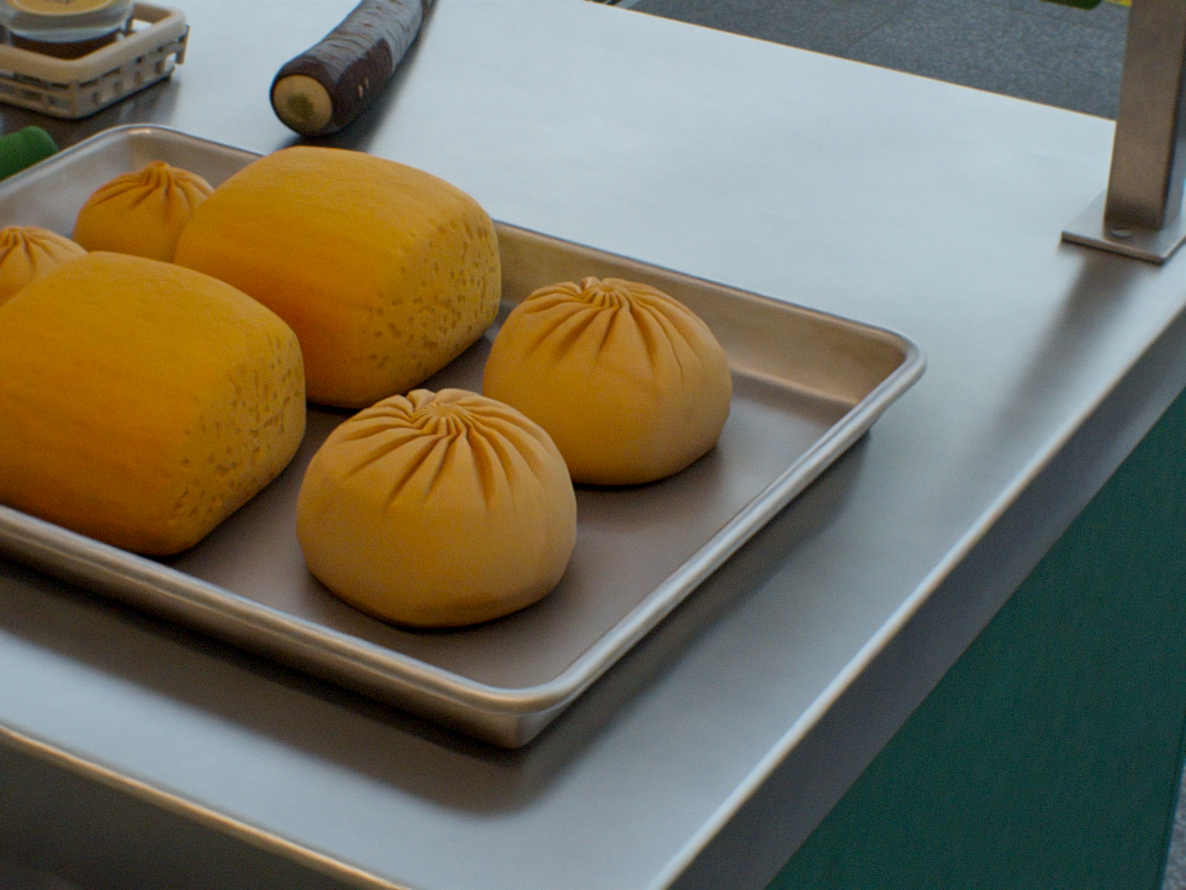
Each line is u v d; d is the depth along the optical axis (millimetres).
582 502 888
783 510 892
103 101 1171
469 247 950
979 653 935
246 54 1236
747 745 777
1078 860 1155
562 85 1212
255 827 738
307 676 801
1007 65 3721
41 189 1045
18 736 772
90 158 1067
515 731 762
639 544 866
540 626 823
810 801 807
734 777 763
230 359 850
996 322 1017
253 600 782
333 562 822
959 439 938
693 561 807
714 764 768
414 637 816
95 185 1068
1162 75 1055
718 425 910
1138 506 1076
